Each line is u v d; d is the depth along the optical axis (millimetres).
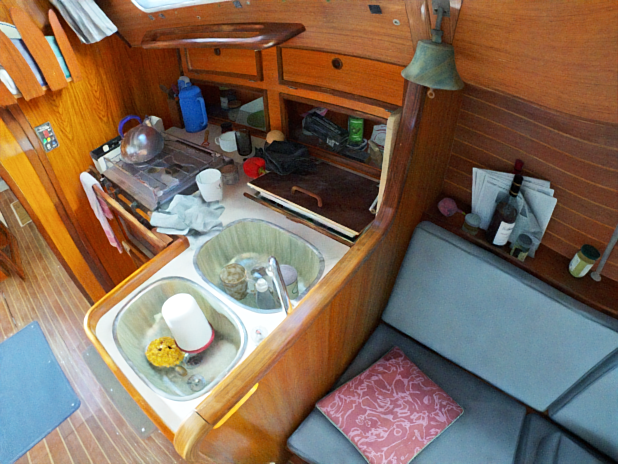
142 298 875
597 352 758
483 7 408
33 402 1388
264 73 1261
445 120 975
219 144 1449
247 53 1230
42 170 1175
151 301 906
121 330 804
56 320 1797
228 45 781
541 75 449
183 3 796
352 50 707
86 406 1392
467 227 1135
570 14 357
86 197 1434
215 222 1045
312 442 961
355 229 957
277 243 1092
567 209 960
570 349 801
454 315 1076
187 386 816
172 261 957
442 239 1045
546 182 898
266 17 730
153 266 906
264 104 1348
